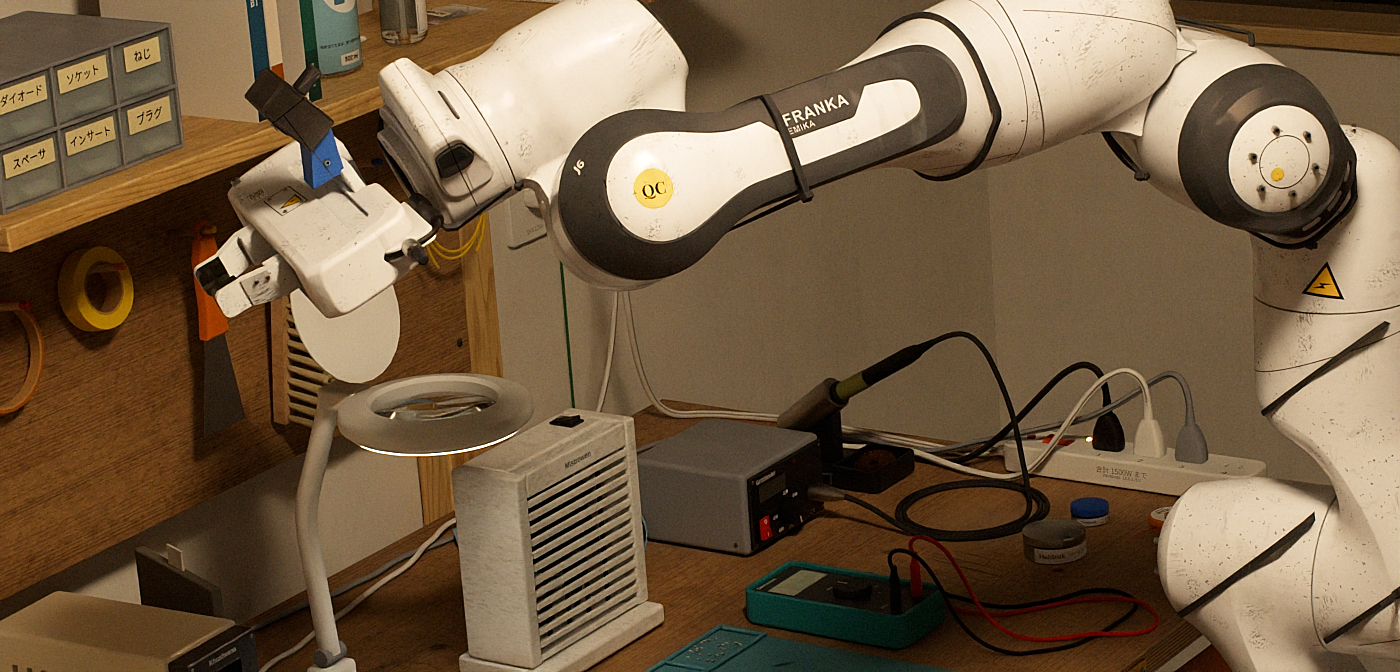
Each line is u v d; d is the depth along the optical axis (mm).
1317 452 2493
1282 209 2373
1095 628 3018
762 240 3841
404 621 3144
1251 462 3276
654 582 3186
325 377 3108
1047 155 4154
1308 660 2564
